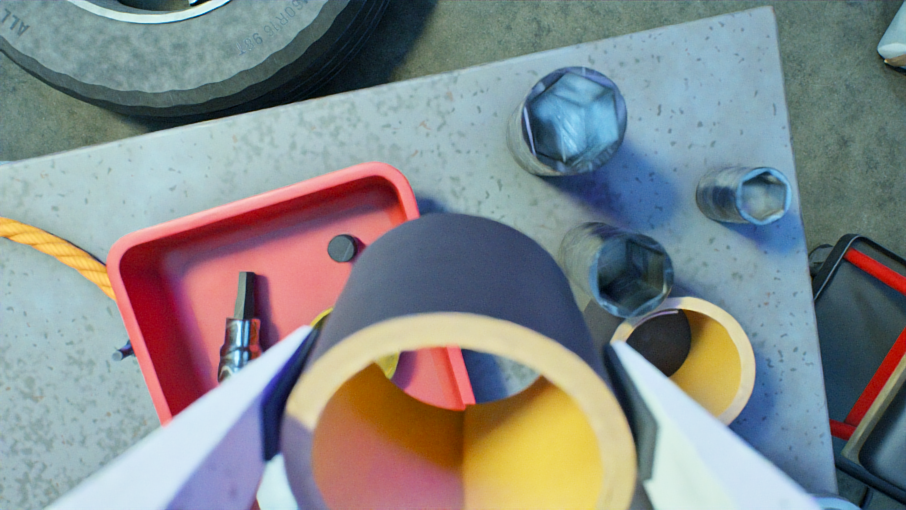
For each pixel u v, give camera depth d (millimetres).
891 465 711
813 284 976
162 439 76
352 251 258
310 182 240
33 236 264
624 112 204
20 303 277
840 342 995
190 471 69
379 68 1040
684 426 86
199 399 273
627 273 257
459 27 1032
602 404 92
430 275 101
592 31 1032
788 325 277
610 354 117
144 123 1053
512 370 280
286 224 269
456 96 265
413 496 121
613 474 97
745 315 276
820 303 988
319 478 100
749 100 265
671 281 211
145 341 249
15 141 1057
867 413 756
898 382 742
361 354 90
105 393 282
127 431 284
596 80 203
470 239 118
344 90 1045
